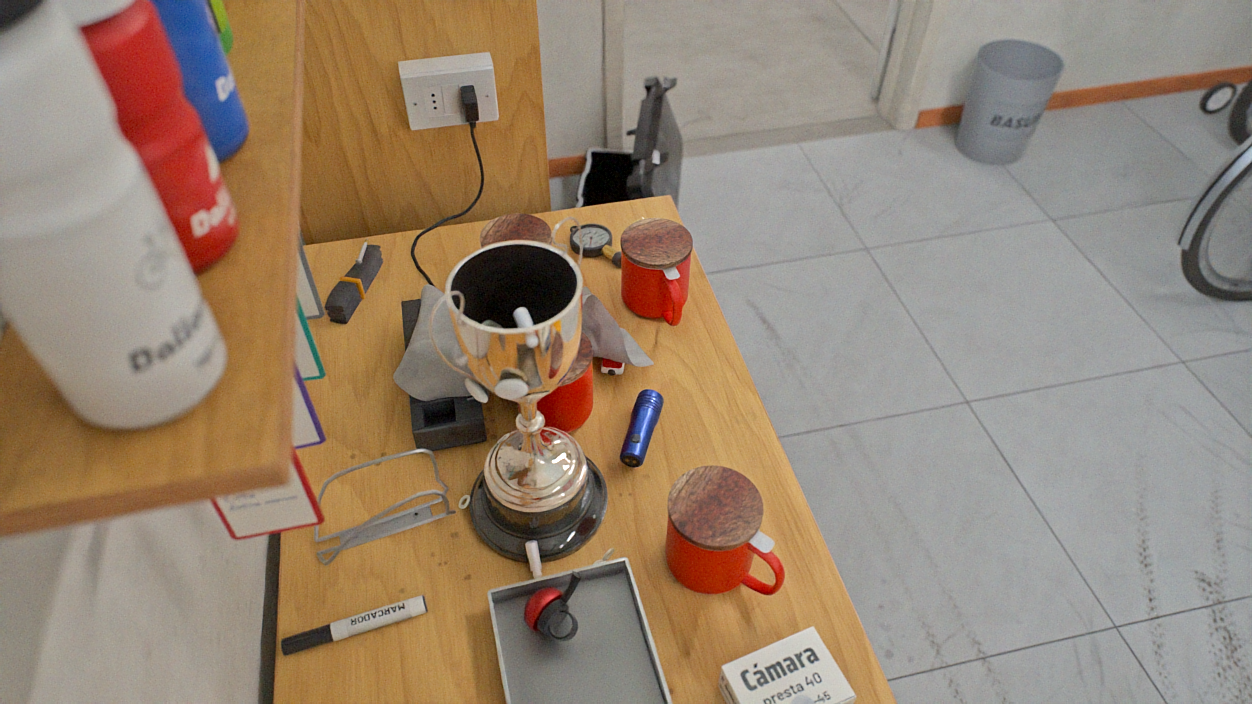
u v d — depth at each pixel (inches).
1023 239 105.47
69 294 14.54
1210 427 85.98
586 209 51.57
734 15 144.63
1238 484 81.43
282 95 25.81
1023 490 80.74
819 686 30.55
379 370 42.74
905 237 105.62
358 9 44.38
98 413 16.61
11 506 16.09
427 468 38.77
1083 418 86.62
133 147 17.79
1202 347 93.36
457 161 51.82
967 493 80.46
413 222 54.13
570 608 34.13
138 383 16.25
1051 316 96.43
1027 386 89.42
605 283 47.15
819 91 128.47
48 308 14.65
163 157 18.20
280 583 34.95
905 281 100.21
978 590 73.82
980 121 112.60
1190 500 80.18
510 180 53.61
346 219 52.88
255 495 26.10
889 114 122.65
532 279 31.27
